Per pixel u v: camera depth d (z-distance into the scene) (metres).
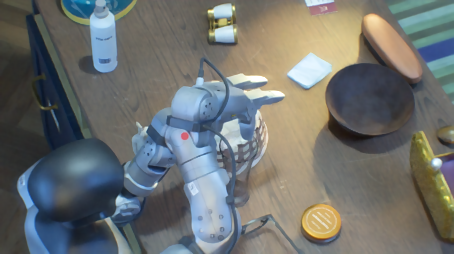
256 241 2.033
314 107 2.222
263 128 2.138
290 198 2.091
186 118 1.681
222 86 1.784
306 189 2.104
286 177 2.119
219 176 1.675
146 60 2.280
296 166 2.135
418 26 3.566
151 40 2.312
